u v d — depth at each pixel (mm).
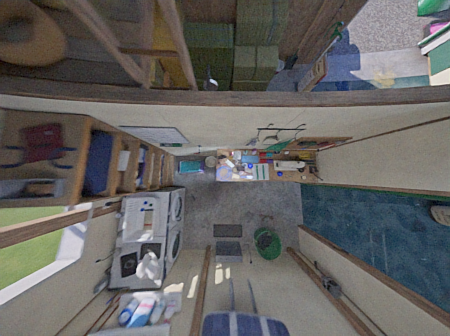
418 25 3568
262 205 2980
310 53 3194
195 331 1349
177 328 1452
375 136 1523
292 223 2932
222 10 2423
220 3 2340
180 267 2301
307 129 1338
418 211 2992
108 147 1329
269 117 1080
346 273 1865
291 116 1060
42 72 1022
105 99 885
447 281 2835
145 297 1610
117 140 1401
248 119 1121
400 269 2843
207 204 2976
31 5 966
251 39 2453
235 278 2073
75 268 1570
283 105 901
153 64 2184
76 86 893
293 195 3014
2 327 1190
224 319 988
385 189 1435
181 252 2734
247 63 2518
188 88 1057
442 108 1006
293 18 2544
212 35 2187
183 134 1549
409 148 1288
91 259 1729
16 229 1160
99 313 1645
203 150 2470
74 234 1625
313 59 3087
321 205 2989
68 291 1538
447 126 1131
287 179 2268
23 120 1088
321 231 2916
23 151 1042
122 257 1914
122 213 1953
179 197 2504
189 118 1120
